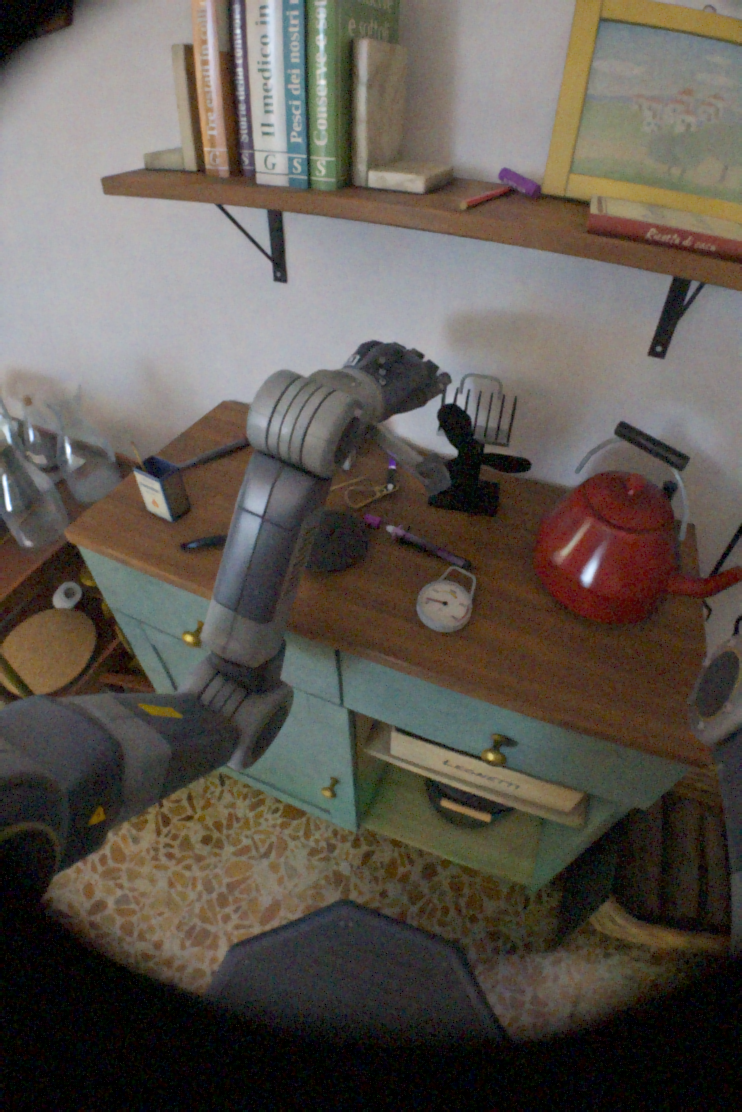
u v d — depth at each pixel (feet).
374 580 2.013
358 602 1.926
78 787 0.775
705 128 1.473
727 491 2.304
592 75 1.512
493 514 2.334
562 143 1.601
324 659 1.939
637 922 2.502
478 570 2.090
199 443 2.629
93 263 2.768
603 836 2.387
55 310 3.101
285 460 1.215
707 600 2.712
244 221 2.323
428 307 2.279
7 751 0.688
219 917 2.985
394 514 2.315
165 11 1.841
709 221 1.402
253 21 1.300
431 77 1.742
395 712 2.004
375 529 2.232
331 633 1.813
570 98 1.541
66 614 3.066
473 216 1.383
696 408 2.135
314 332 2.557
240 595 1.289
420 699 1.874
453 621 1.853
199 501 2.292
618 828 2.102
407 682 1.830
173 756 1.066
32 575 2.278
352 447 1.284
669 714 1.641
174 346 2.931
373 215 1.468
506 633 1.863
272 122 1.460
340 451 1.199
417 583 2.016
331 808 3.155
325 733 2.386
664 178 1.567
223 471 2.467
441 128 1.837
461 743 1.980
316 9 1.243
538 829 3.388
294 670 2.085
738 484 2.265
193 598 2.019
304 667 2.037
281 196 1.522
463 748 2.001
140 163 2.306
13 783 0.631
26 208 2.691
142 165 2.310
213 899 3.069
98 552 2.067
